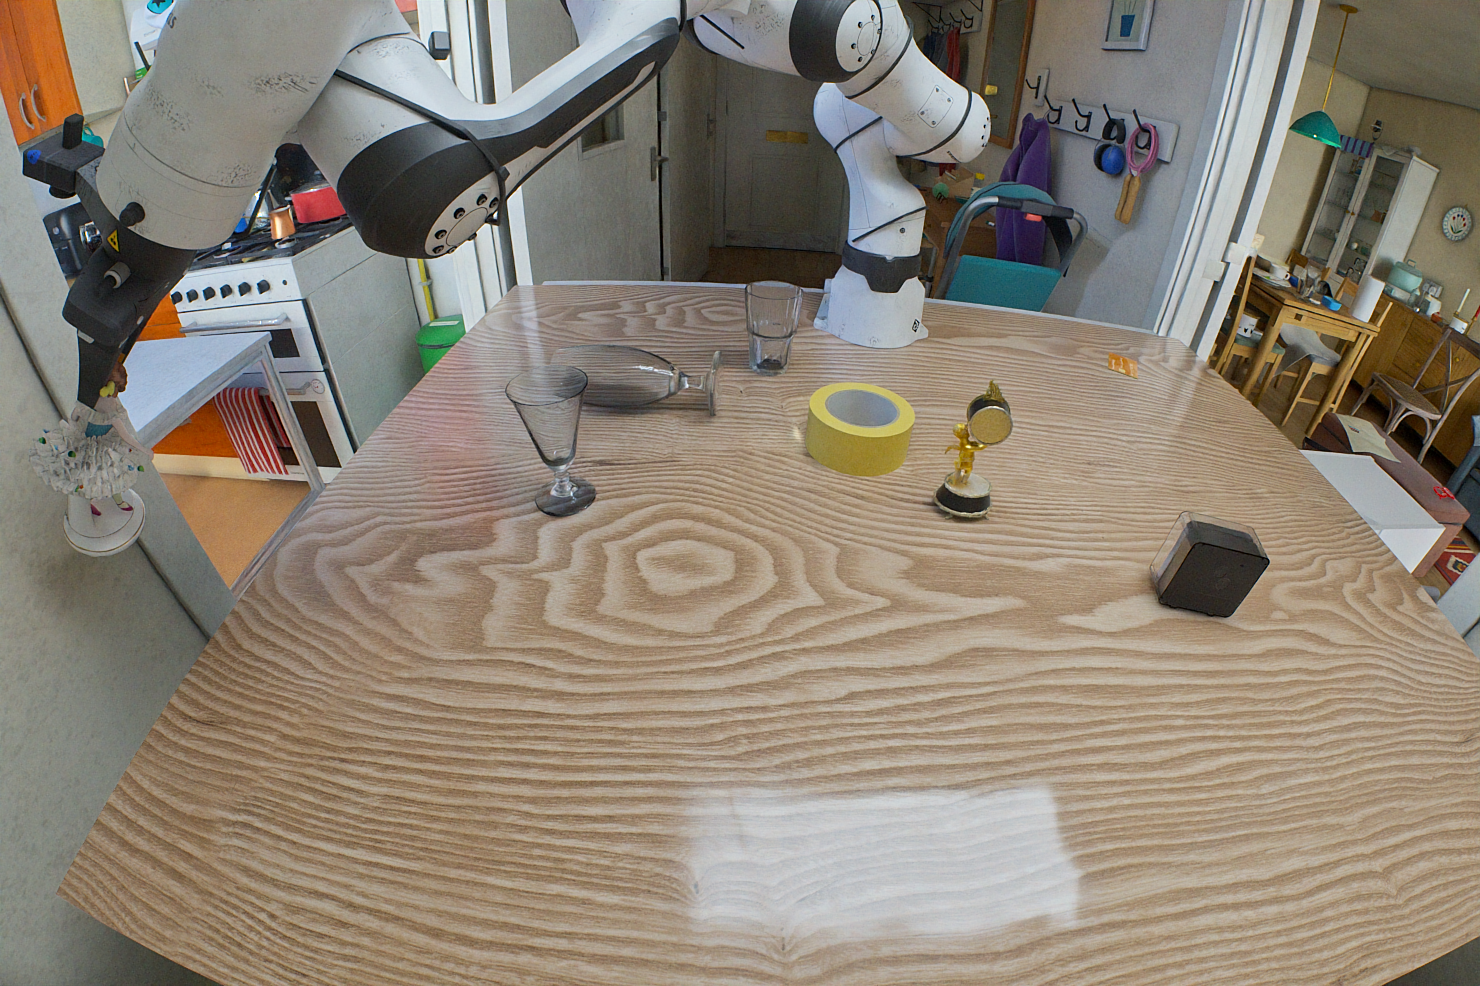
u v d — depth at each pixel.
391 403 2.025
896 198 0.762
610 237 1.655
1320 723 0.375
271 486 2.024
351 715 0.386
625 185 1.679
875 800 0.360
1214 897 0.284
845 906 0.306
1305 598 0.491
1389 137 2.726
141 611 0.453
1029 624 0.476
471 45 0.961
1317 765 0.346
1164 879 0.300
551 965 0.273
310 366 1.613
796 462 0.648
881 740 0.395
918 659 0.449
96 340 0.231
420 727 0.385
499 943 0.279
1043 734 0.394
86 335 0.228
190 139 0.196
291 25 0.181
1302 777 0.340
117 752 0.406
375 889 0.292
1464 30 1.182
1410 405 2.112
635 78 0.346
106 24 1.233
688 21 0.487
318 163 0.273
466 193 0.287
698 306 0.996
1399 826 0.290
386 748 0.369
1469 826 0.271
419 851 0.316
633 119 1.624
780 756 0.385
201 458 2.006
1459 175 2.207
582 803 0.353
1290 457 0.716
